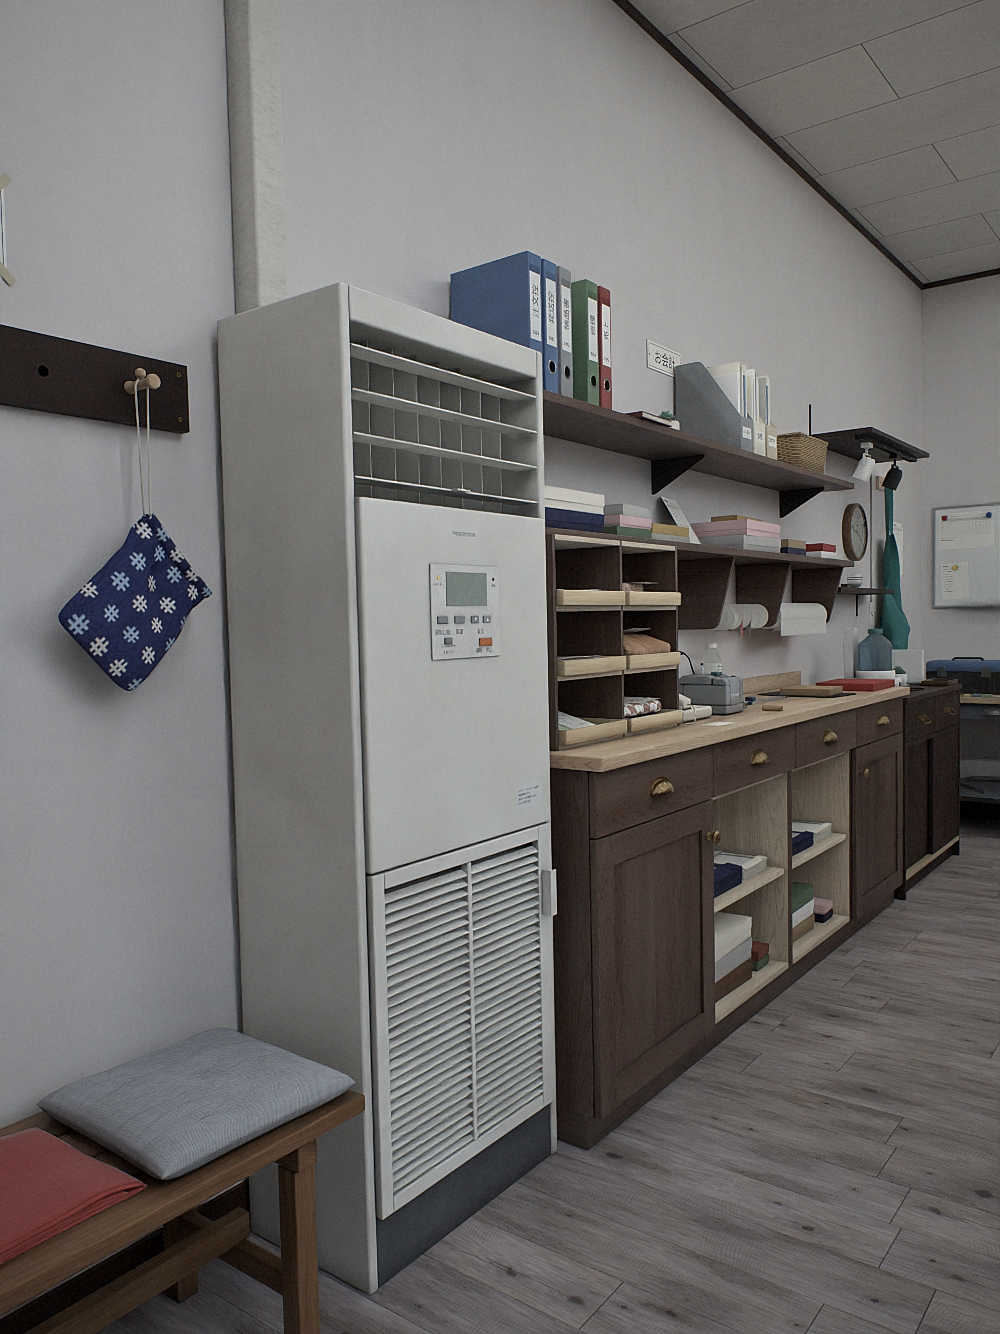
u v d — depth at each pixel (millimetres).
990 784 5567
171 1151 1415
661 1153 2250
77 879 1708
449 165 2455
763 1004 3069
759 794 3215
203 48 1883
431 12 2393
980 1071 2617
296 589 1799
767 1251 1894
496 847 2045
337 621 1741
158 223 1813
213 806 1929
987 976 3298
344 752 1749
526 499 2191
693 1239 1936
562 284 2413
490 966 2046
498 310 2358
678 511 3383
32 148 1626
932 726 4510
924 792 4509
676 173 3399
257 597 1864
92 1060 1736
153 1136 1449
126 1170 1446
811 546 3967
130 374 1746
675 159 3391
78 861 1709
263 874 1900
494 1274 1845
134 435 1781
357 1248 1803
